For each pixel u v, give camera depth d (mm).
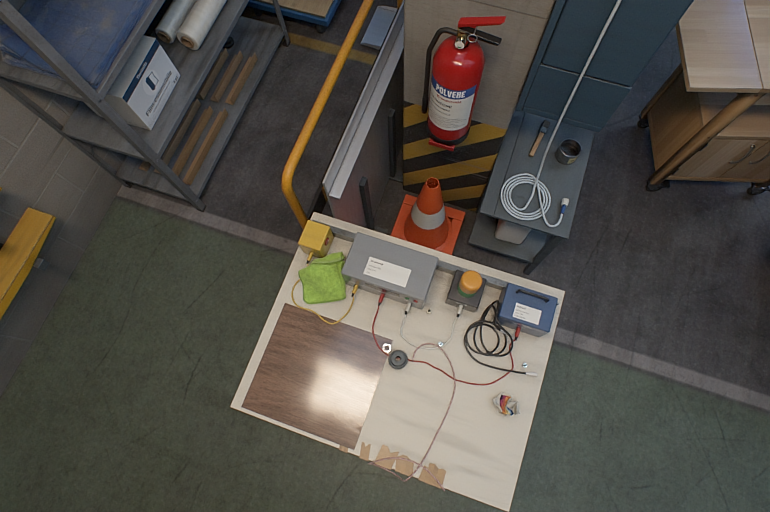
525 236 2032
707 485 1982
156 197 2457
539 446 2044
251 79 2526
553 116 1488
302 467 2040
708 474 1994
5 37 1541
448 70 1262
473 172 2027
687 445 2031
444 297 1359
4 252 1846
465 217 2381
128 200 2455
